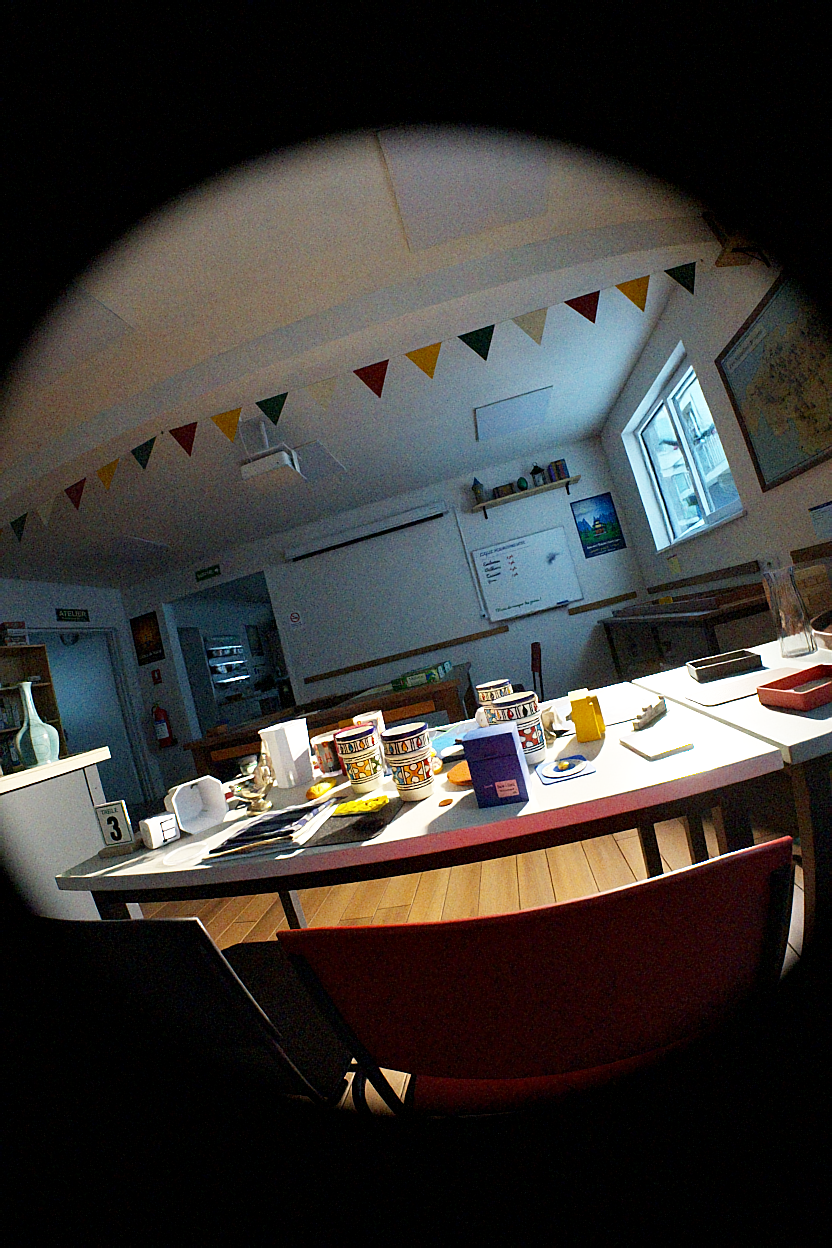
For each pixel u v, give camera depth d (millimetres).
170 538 4024
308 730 2503
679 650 3774
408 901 1667
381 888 1818
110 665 4829
